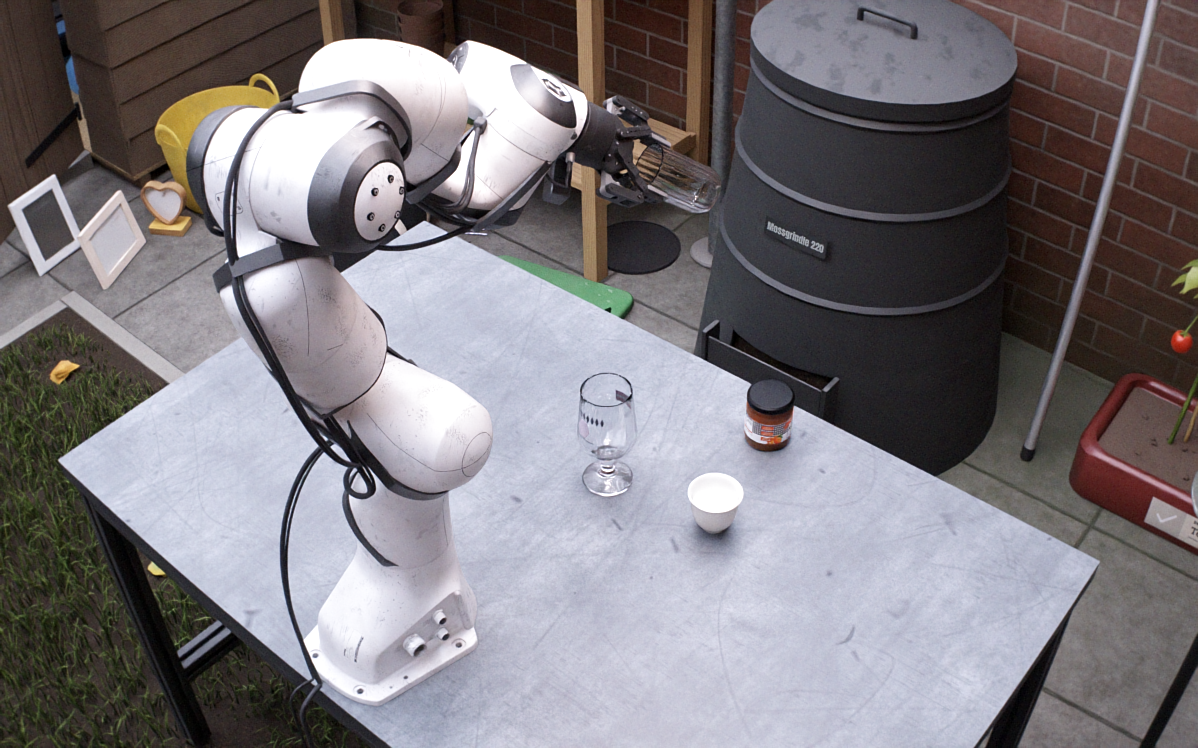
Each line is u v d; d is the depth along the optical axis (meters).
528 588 1.621
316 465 1.790
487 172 1.440
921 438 2.695
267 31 3.856
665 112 3.530
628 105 1.661
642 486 1.755
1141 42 2.296
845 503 1.723
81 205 3.663
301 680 1.527
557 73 3.725
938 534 1.675
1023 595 1.589
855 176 2.376
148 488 1.754
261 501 1.737
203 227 3.548
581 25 2.875
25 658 2.380
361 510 1.418
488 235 3.484
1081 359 3.026
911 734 1.436
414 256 2.165
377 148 1.084
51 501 2.725
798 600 1.598
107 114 3.597
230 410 1.878
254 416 1.868
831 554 1.655
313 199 1.064
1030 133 2.809
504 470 1.781
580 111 1.552
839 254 2.470
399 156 1.112
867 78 2.306
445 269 2.136
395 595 1.475
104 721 2.270
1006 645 1.529
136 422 1.859
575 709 1.478
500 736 1.449
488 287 2.096
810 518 1.704
